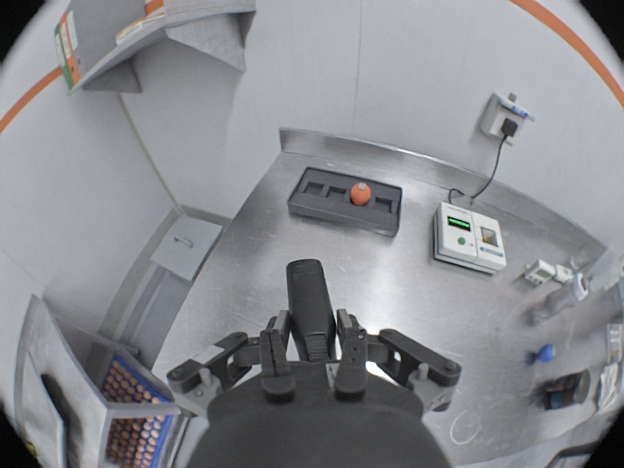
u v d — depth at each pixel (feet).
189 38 0.945
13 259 0.866
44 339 1.044
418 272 1.326
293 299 0.577
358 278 1.321
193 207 4.289
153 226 3.917
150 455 1.572
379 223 1.470
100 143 2.189
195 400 0.218
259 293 1.278
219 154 2.794
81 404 0.799
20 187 0.901
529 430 0.514
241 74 1.747
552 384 0.597
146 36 0.671
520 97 0.986
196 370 0.258
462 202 1.687
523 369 0.825
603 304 0.802
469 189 1.674
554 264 1.247
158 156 3.238
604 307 0.774
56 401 0.642
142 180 3.340
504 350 0.944
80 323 2.206
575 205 1.256
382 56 1.294
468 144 1.589
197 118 2.349
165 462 1.641
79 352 2.063
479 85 1.129
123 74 1.641
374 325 1.149
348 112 1.823
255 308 1.223
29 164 0.979
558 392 0.528
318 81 1.651
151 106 2.302
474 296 1.194
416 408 0.186
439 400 0.220
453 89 1.273
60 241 1.818
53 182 1.514
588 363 0.555
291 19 1.202
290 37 1.349
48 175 1.389
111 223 2.849
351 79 1.549
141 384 2.421
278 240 1.495
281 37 1.361
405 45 1.148
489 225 1.331
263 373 0.240
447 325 1.108
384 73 1.410
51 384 0.742
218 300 1.248
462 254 1.229
